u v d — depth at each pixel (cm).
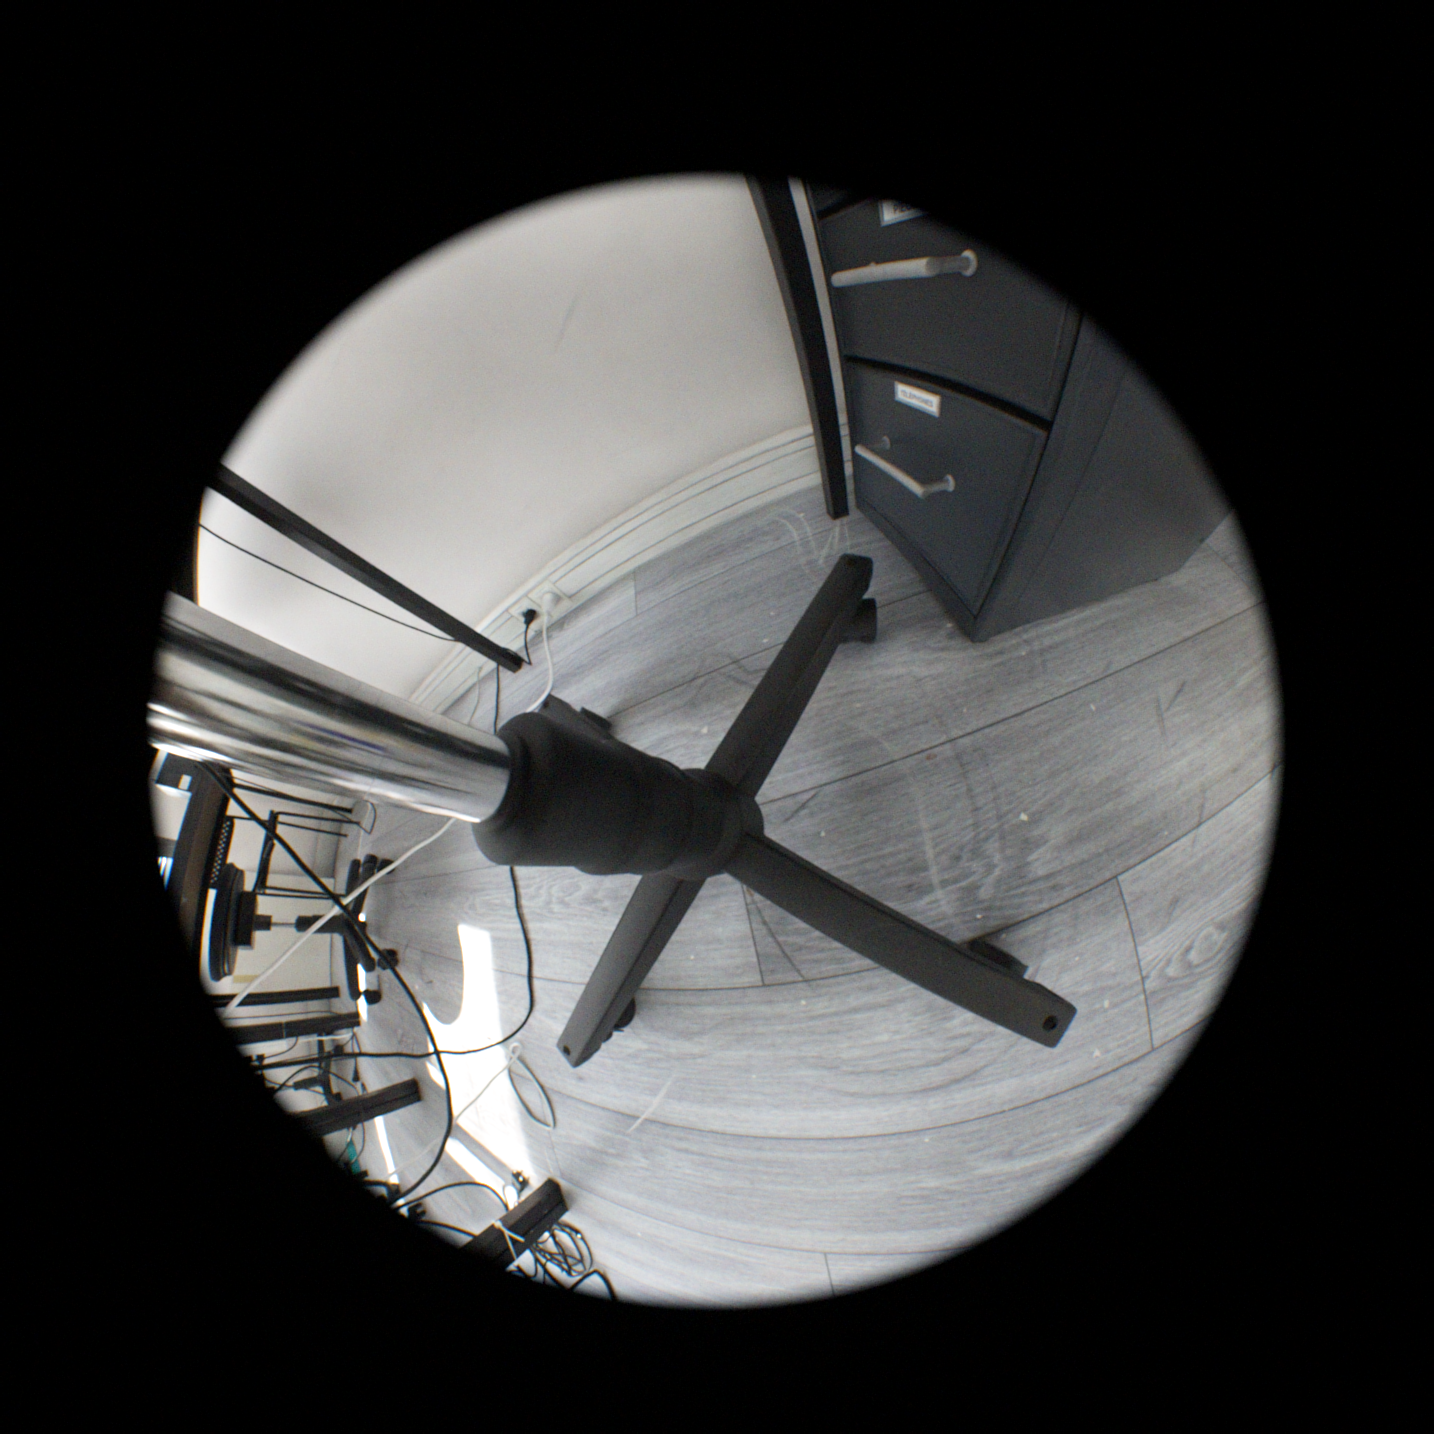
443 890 52.5
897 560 35.3
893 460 24.0
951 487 18.6
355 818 114.0
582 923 36.2
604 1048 28.8
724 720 37.8
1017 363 7.1
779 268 12.7
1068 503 11.3
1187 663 15.1
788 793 31.8
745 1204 15.6
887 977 22.0
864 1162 14.7
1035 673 24.3
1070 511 11.7
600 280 16.3
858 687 32.4
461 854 52.8
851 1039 20.9
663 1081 25.0
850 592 24.6
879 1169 13.9
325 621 42.7
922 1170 12.3
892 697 30.5
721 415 36.4
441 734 6.1
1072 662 22.5
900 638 32.1
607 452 38.6
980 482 15.5
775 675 23.5
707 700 39.7
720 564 48.1
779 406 35.7
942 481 18.5
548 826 7.8
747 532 48.7
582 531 50.7
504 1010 36.3
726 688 39.2
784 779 32.5
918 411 16.5
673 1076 24.9
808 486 46.6
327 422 16.5
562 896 38.8
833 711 32.7
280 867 93.0
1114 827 16.8
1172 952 10.1
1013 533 15.3
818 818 29.8
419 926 53.7
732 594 44.5
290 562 28.6
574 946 35.5
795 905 17.2
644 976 23.1
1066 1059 11.8
